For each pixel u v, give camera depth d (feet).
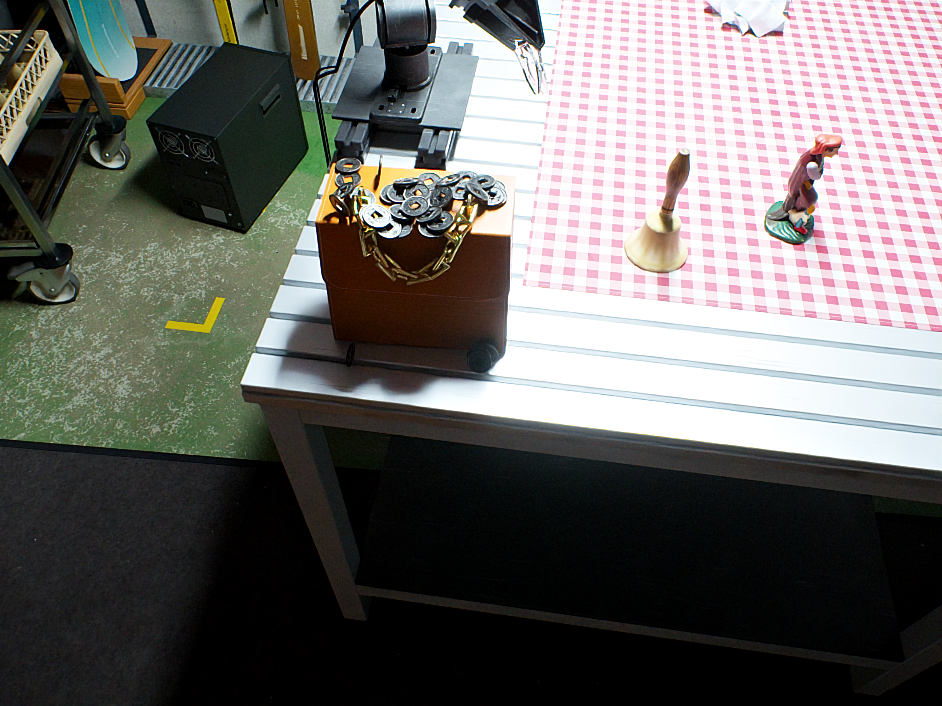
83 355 6.315
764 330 2.976
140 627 4.942
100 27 8.004
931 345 2.940
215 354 6.339
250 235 7.219
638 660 4.856
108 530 5.352
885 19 4.445
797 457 2.653
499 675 4.789
